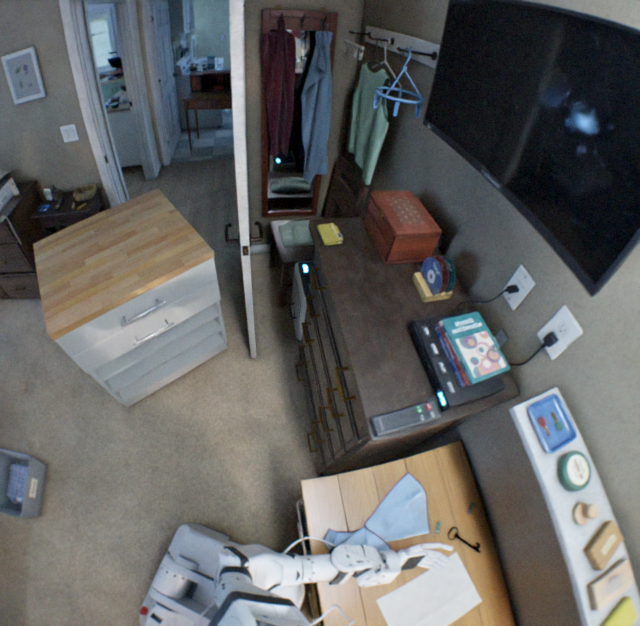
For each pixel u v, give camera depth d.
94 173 1.929
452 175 0.974
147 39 2.679
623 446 0.325
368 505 0.756
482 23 0.541
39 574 0.784
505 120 0.556
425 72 1.024
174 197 3.233
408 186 1.293
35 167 1.792
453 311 0.868
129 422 1.546
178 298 1.343
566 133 0.404
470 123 0.677
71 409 1.543
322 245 1.071
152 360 1.570
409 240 0.941
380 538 0.664
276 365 1.899
